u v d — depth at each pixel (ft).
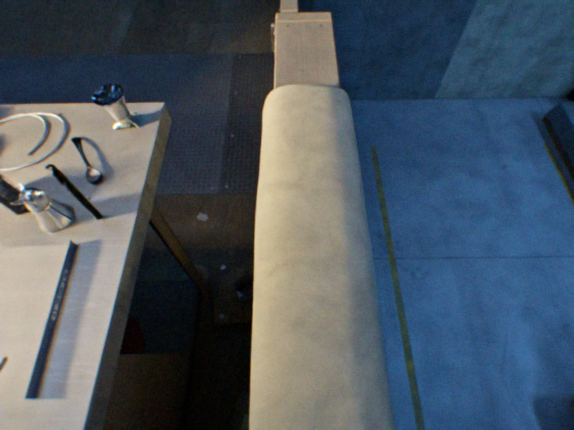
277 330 1.513
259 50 8.238
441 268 16.574
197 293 4.747
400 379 14.176
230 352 4.840
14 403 1.634
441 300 15.798
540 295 15.870
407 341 14.914
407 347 14.791
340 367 1.413
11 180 2.292
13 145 2.447
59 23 8.882
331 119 2.131
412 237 17.418
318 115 2.140
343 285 1.598
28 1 9.418
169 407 3.619
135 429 2.836
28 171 2.329
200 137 6.847
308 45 2.615
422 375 14.243
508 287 16.073
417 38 18.826
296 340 1.470
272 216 1.827
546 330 15.091
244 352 4.838
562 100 22.226
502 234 17.453
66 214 2.100
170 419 3.644
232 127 6.973
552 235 17.398
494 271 16.472
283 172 1.940
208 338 4.937
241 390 4.599
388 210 18.225
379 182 19.132
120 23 8.854
